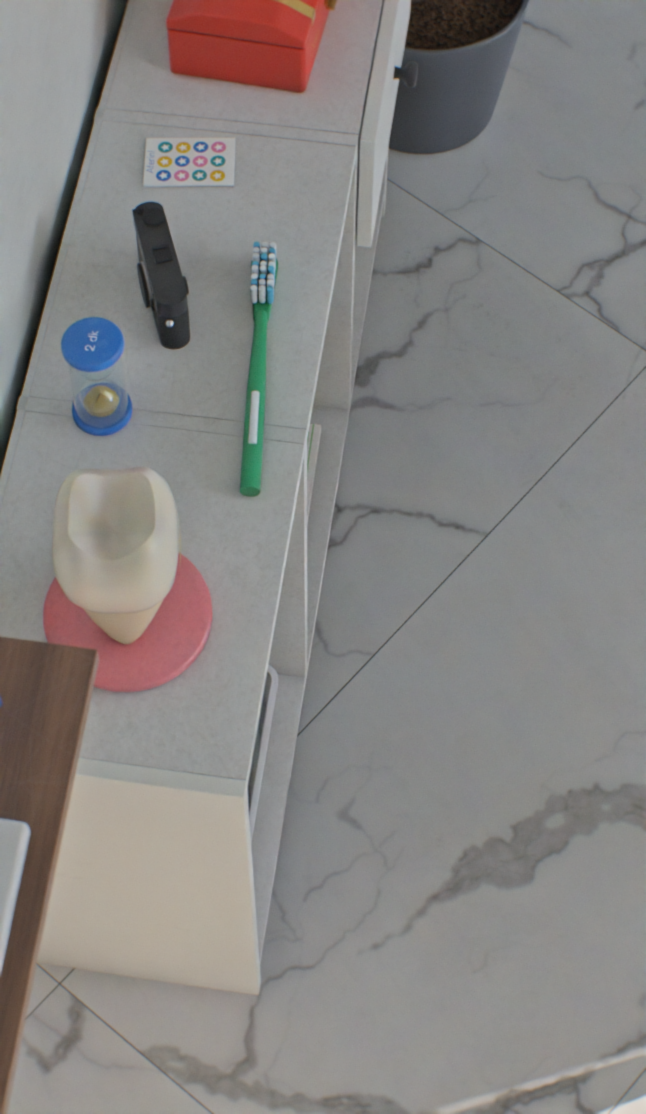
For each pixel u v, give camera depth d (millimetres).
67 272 2248
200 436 2146
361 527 2811
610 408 2907
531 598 2760
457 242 3046
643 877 2569
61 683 1588
